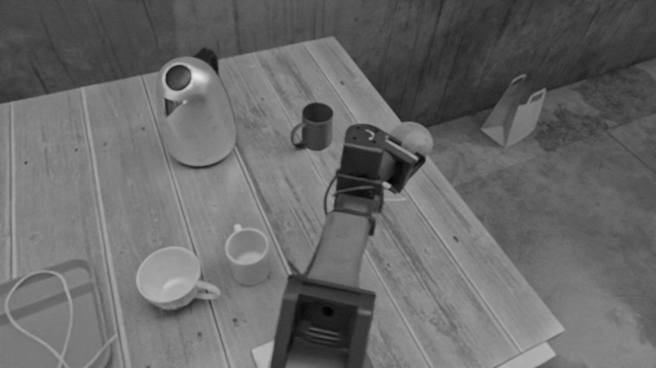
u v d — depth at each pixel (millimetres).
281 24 1507
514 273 938
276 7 1451
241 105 1228
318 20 1559
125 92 1234
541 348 841
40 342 786
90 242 927
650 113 2546
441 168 2175
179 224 968
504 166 2208
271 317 846
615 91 2661
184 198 1013
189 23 1364
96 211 977
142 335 810
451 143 2291
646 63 2874
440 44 1922
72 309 822
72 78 1333
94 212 975
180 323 829
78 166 1055
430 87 2113
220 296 867
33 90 1309
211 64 1070
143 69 1410
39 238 926
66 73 1314
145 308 843
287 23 1514
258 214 997
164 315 836
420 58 1933
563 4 2084
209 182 1047
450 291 903
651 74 2797
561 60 2437
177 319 833
